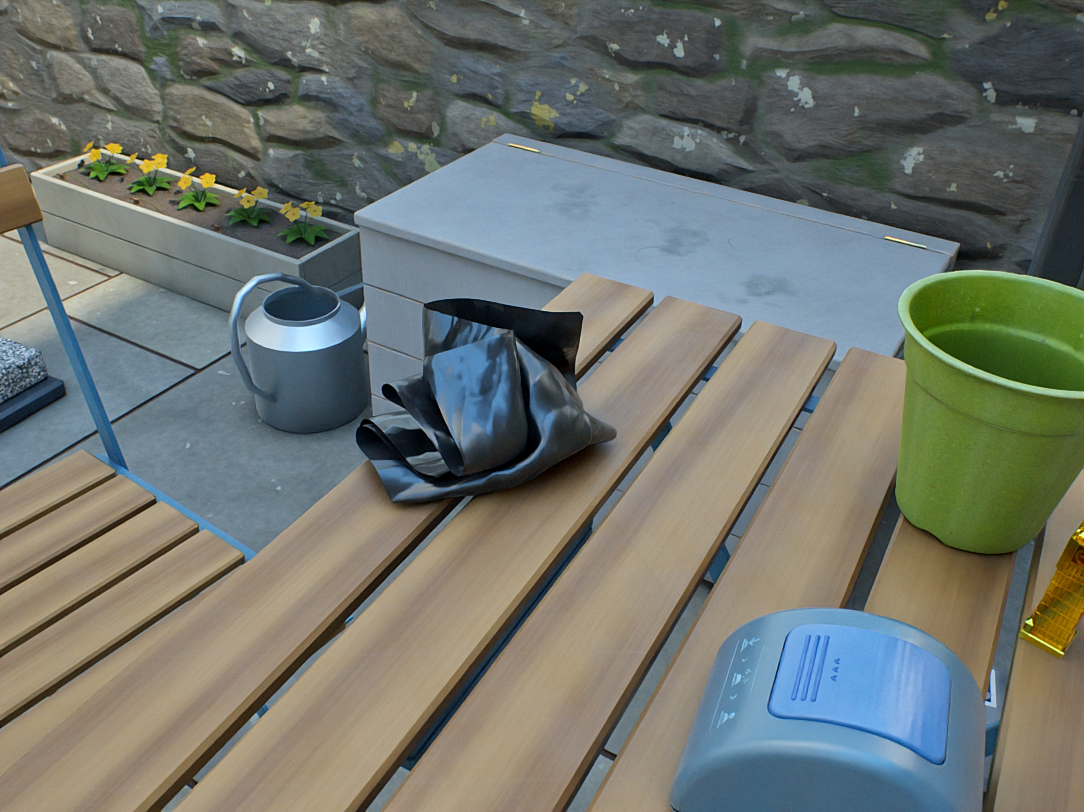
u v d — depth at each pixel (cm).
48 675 74.8
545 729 40.3
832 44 147.1
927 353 45.4
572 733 40.2
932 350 44.4
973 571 49.0
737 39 153.9
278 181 220.1
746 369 63.6
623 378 62.2
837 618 38.2
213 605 45.2
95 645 77.4
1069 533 51.6
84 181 229.5
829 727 33.9
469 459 49.5
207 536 88.0
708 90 160.1
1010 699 42.7
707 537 50.3
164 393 189.6
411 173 199.7
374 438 54.8
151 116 231.2
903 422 50.3
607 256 140.3
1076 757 40.2
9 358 179.3
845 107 150.5
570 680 42.4
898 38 142.2
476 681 47.7
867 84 147.3
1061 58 133.2
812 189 159.2
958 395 44.7
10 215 84.9
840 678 35.4
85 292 219.7
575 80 171.3
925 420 47.6
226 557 85.9
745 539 50.3
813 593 47.3
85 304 215.3
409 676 42.3
